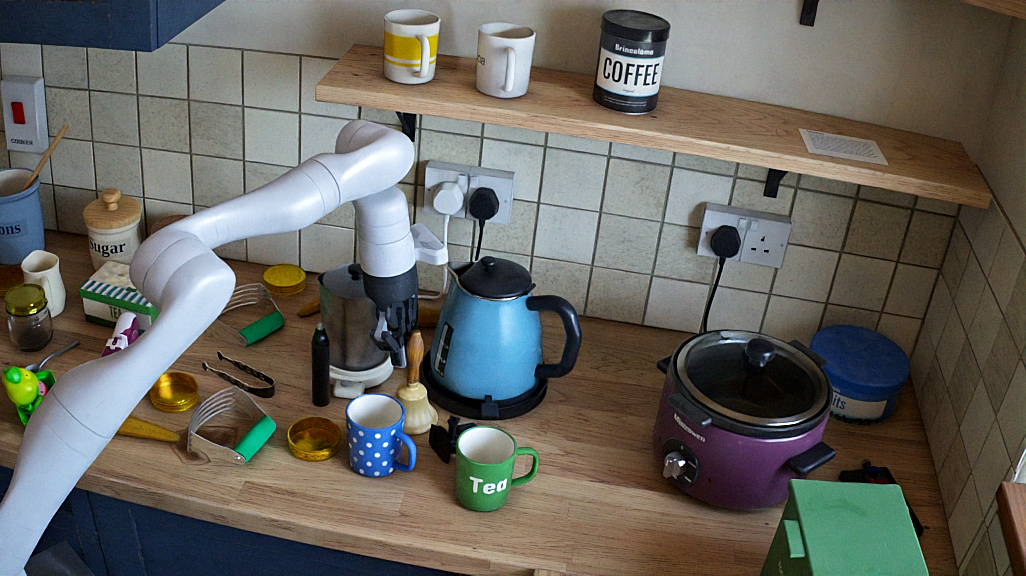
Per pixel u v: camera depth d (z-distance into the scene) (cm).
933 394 161.6
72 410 105.3
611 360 172.7
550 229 175.2
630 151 165.7
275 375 160.0
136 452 140.8
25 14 134.8
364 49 160.1
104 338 162.9
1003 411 130.0
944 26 147.2
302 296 179.9
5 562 104.6
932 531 142.0
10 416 143.0
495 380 153.7
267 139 173.6
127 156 179.1
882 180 140.5
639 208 170.7
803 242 169.4
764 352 139.4
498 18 158.0
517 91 146.9
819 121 153.9
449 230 177.9
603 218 172.6
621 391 165.6
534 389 160.4
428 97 144.8
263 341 167.3
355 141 128.2
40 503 105.6
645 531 138.7
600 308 181.8
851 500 120.0
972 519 133.3
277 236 183.4
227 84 169.1
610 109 147.2
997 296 139.4
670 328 181.8
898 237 166.2
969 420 142.8
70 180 183.6
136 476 136.7
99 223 171.7
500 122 144.6
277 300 178.0
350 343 155.1
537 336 156.1
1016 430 124.1
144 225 186.5
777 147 142.7
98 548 150.3
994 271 142.0
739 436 134.8
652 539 137.5
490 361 152.4
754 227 165.3
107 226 172.0
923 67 151.3
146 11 132.6
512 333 152.0
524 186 171.7
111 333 164.3
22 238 175.9
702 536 138.7
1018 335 129.0
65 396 105.7
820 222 167.1
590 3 154.7
